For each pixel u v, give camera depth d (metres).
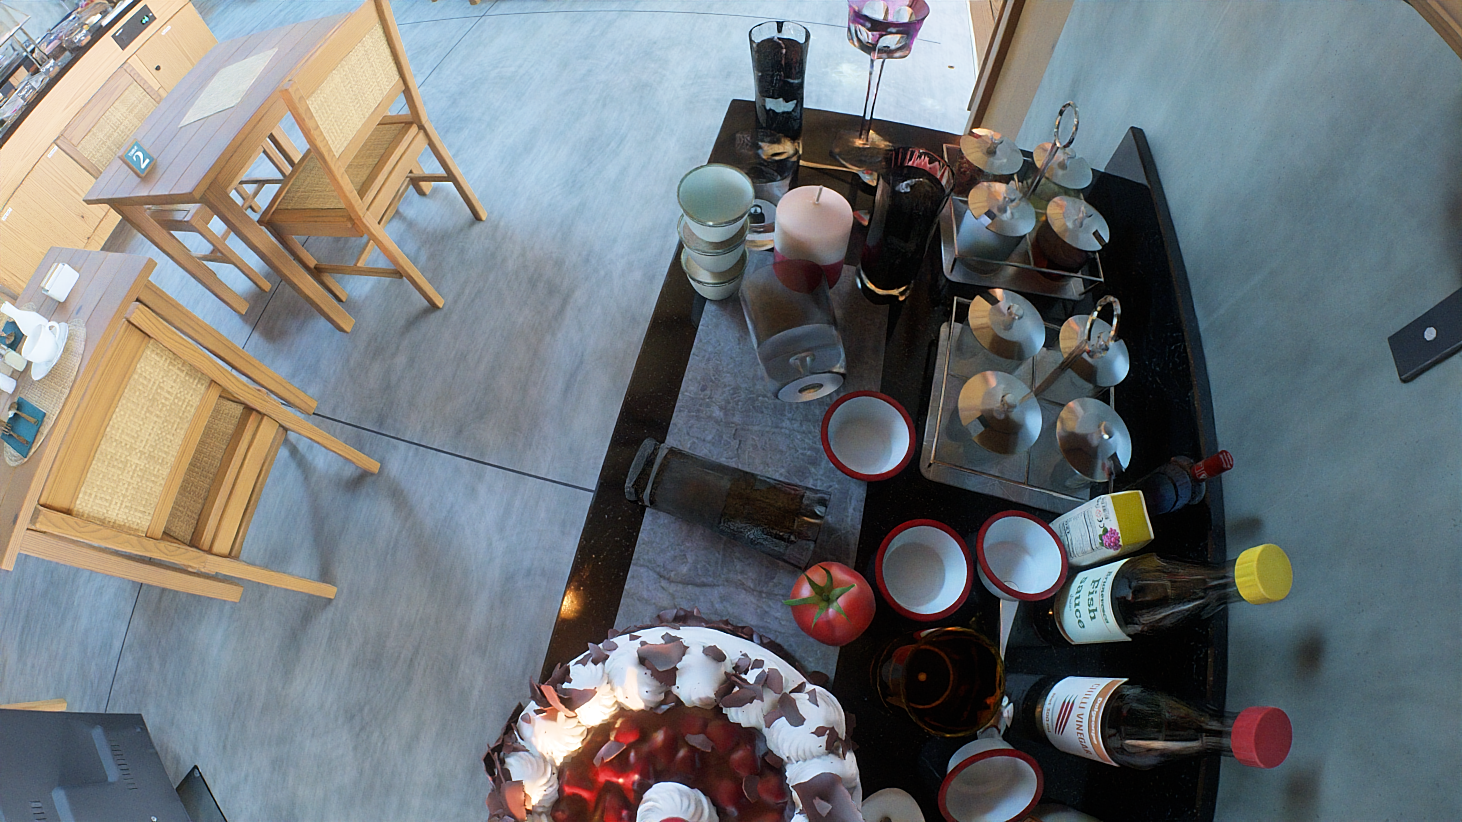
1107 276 0.544
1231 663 0.303
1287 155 0.307
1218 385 0.388
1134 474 0.451
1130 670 0.381
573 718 0.263
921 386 0.498
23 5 2.087
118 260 0.885
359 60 1.069
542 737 0.255
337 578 1.317
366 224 1.289
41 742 0.703
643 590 0.433
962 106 1.983
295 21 2.864
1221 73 0.385
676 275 0.560
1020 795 0.330
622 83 2.106
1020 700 0.381
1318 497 0.260
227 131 1.038
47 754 0.698
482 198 1.863
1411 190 0.193
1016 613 0.410
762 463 0.473
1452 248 0.167
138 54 1.874
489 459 1.448
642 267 1.687
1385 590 0.192
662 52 2.194
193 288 1.821
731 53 2.166
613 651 0.289
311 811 1.051
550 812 0.244
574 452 1.447
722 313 0.536
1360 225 0.238
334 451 1.273
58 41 1.750
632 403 0.503
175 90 1.222
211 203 1.040
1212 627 0.319
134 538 0.704
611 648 0.287
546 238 1.760
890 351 0.514
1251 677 0.279
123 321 0.641
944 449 0.467
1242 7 0.340
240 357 1.216
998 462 0.460
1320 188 0.274
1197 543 0.360
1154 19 0.501
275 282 1.781
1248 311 0.356
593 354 1.567
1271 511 0.302
